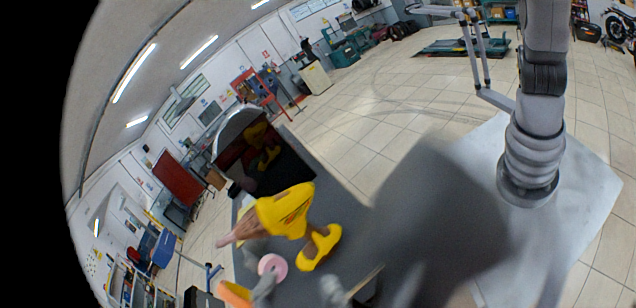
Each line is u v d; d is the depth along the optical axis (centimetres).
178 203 358.6
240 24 359.3
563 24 9.7
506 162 40.0
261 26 439.0
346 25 589.9
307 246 33.8
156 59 150.3
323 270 33.9
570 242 23.7
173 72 253.7
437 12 41.5
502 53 216.2
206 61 378.4
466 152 60.8
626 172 39.5
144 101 200.8
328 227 35.1
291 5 460.3
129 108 148.6
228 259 175.1
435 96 219.1
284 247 42.8
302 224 29.3
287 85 558.6
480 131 63.8
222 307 115.9
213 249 205.5
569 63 135.6
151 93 213.4
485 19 359.1
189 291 101.2
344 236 38.2
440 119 184.9
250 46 445.3
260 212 24.3
